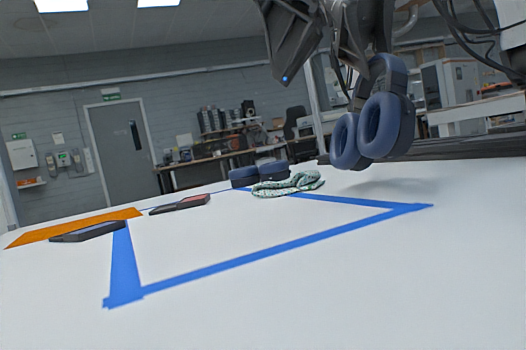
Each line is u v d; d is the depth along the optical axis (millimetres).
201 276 353
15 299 405
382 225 399
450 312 206
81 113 6846
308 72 1512
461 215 378
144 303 314
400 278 261
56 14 5136
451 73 4235
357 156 618
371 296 243
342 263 312
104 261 497
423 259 286
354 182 736
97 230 710
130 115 7126
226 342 222
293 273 312
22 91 6439
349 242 365
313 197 660
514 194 415
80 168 6783
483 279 236
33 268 545
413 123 540
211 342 226
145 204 1145
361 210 488
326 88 8112
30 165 6455
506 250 272
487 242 294
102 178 6963
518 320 187
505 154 662
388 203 495
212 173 7673
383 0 621
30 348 272
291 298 265
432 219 384
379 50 669
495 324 187
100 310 319
